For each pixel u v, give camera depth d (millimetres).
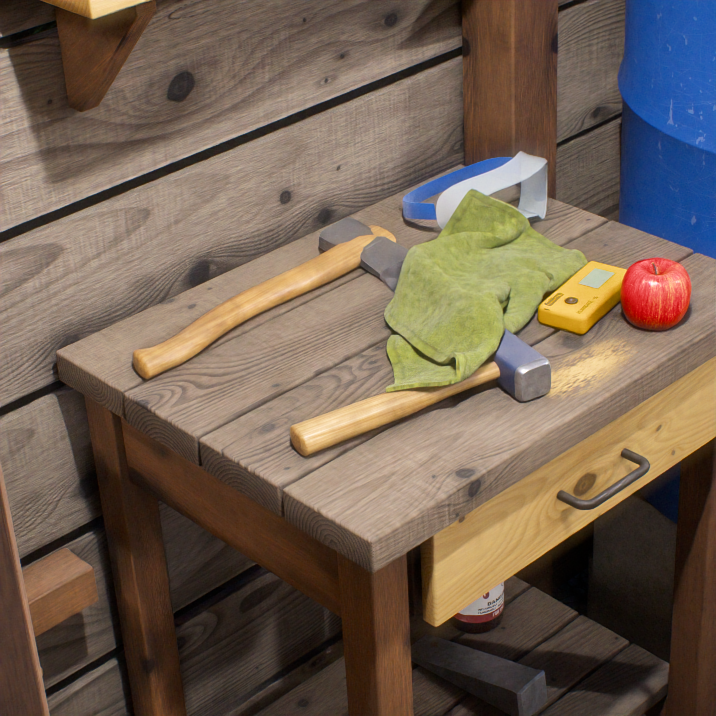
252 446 1598
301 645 2268
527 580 2435
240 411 1653
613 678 2144
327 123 1959
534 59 2040
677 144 1993
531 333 1753
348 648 1605
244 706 2227
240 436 1614
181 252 1870
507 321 1728
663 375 1704
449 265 1862
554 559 2641
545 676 2155
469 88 2085
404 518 1486
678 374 1723
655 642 2508
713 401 1815
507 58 2016
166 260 1858
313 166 1967
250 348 1757
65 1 1491
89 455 1878
